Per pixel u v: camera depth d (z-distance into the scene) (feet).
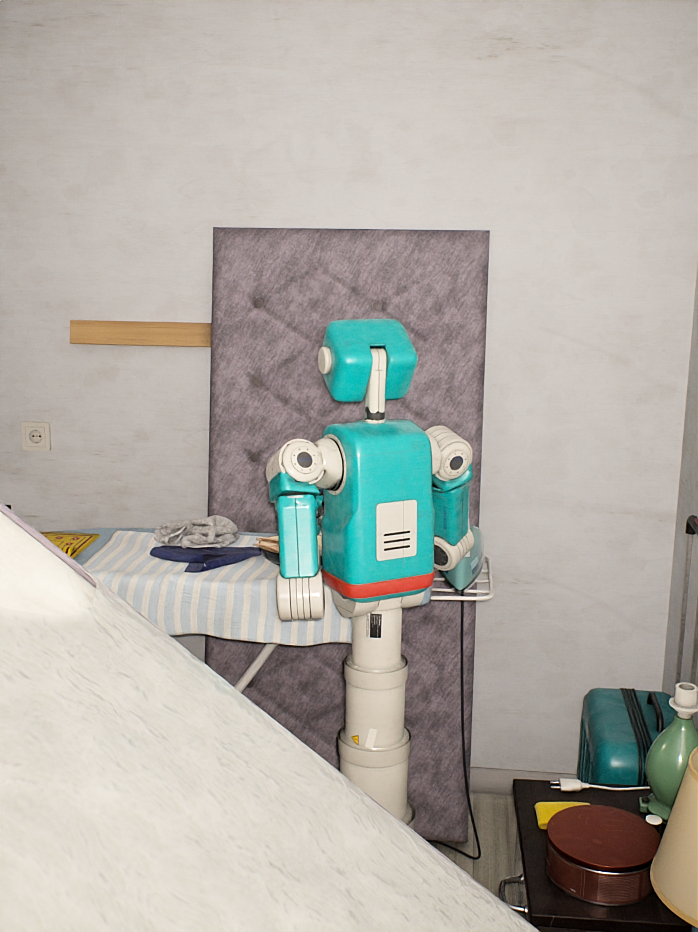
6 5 9.251
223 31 9.087
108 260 9.629
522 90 8.910
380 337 6.244
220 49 9.122
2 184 9.592
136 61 9.225
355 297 9.106
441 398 9.077
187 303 9.629
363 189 9.234
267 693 9.416
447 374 9.054
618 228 9.058
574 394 9.401
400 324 6.384
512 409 9.493
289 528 5.966
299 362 9.192
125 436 9.968
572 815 6.294
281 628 7.302
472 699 9.348
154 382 9.823
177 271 9.577
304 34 9.016
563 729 10.088
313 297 9.164
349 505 6.122
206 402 9.807
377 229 9.177
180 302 9.634
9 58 9.345
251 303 9.246
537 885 6.032
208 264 9.531
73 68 9.300
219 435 9.305
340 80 9.062
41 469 10.137
